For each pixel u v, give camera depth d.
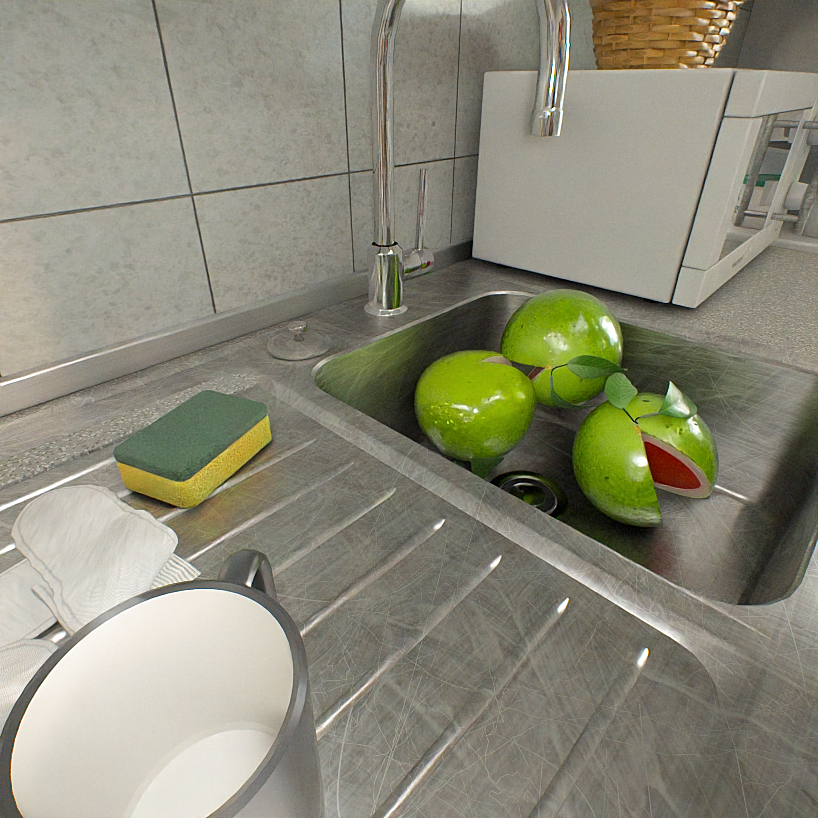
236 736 0.223
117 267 0.481
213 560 0.318
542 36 0.391
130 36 0.425
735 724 0.233
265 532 0.337
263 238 0.578
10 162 0.400
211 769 0.212
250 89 0.510
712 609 0.281
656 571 0.507
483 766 0.222
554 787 0.213
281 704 0.205
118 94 0.434
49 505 0.353
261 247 0.580
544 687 0.251
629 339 0.626
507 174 0.713
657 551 0.529
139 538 0.303
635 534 0.549
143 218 0.482
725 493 0.602
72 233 0.446
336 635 0.275
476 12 0.684
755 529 0.555
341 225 0.650
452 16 0.657
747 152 0.546
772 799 0.207
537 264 0.735
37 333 0.454
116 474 0.387
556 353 0.565
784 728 0.229
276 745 0.138
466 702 0.245
